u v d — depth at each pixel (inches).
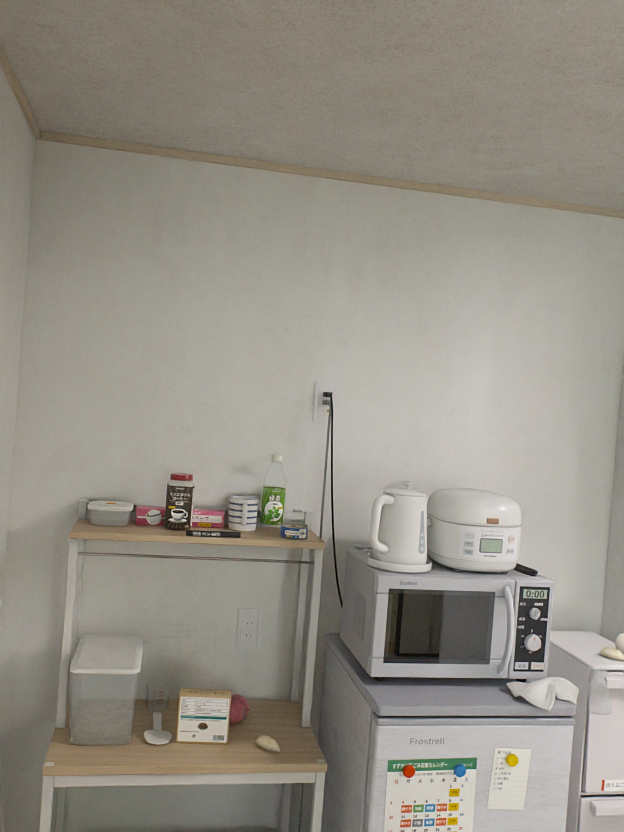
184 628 88.84
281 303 89.95
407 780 69.53
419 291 93.04
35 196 84.57
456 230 93.71
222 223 88.44
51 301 85.17
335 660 85.02
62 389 85.63
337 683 83.44
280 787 91.44
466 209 93.88
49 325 85.20
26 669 85.70
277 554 90.64
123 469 87.09
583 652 87.63
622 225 97.82
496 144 77.61
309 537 84.75
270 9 54.48
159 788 88.78
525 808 71.83
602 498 98.30
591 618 98.45
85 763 71.46
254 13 55.22
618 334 98.11
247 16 55.72
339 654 83.35
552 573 97.27
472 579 74.87
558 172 84.72
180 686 88.93
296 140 80.94
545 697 73.22
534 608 75.73
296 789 91.81
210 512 85.95
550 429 96.71
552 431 96.77
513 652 75.83
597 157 79.11
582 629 98.25
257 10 54.76
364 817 70.43
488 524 76.15
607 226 97.44
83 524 81.99
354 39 57.94
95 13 57.01
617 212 97.13
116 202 86.19
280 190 89.58
